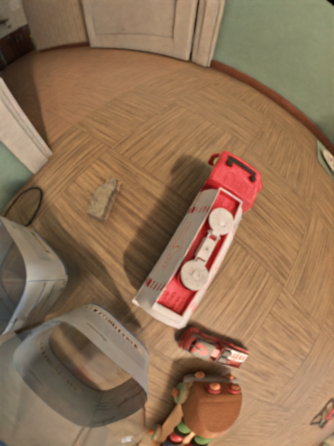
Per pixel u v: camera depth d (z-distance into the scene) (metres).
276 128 0.465
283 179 0.396
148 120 0.444
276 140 0.443
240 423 0.190
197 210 0.234
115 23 0.487
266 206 0.370
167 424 0.191
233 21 0.264
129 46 0.658
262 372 0.250
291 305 0.299
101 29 0.560
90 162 0.402
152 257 0.338
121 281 0.325
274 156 0.420
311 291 0.304
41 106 0.504
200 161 0.402
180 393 0.220
